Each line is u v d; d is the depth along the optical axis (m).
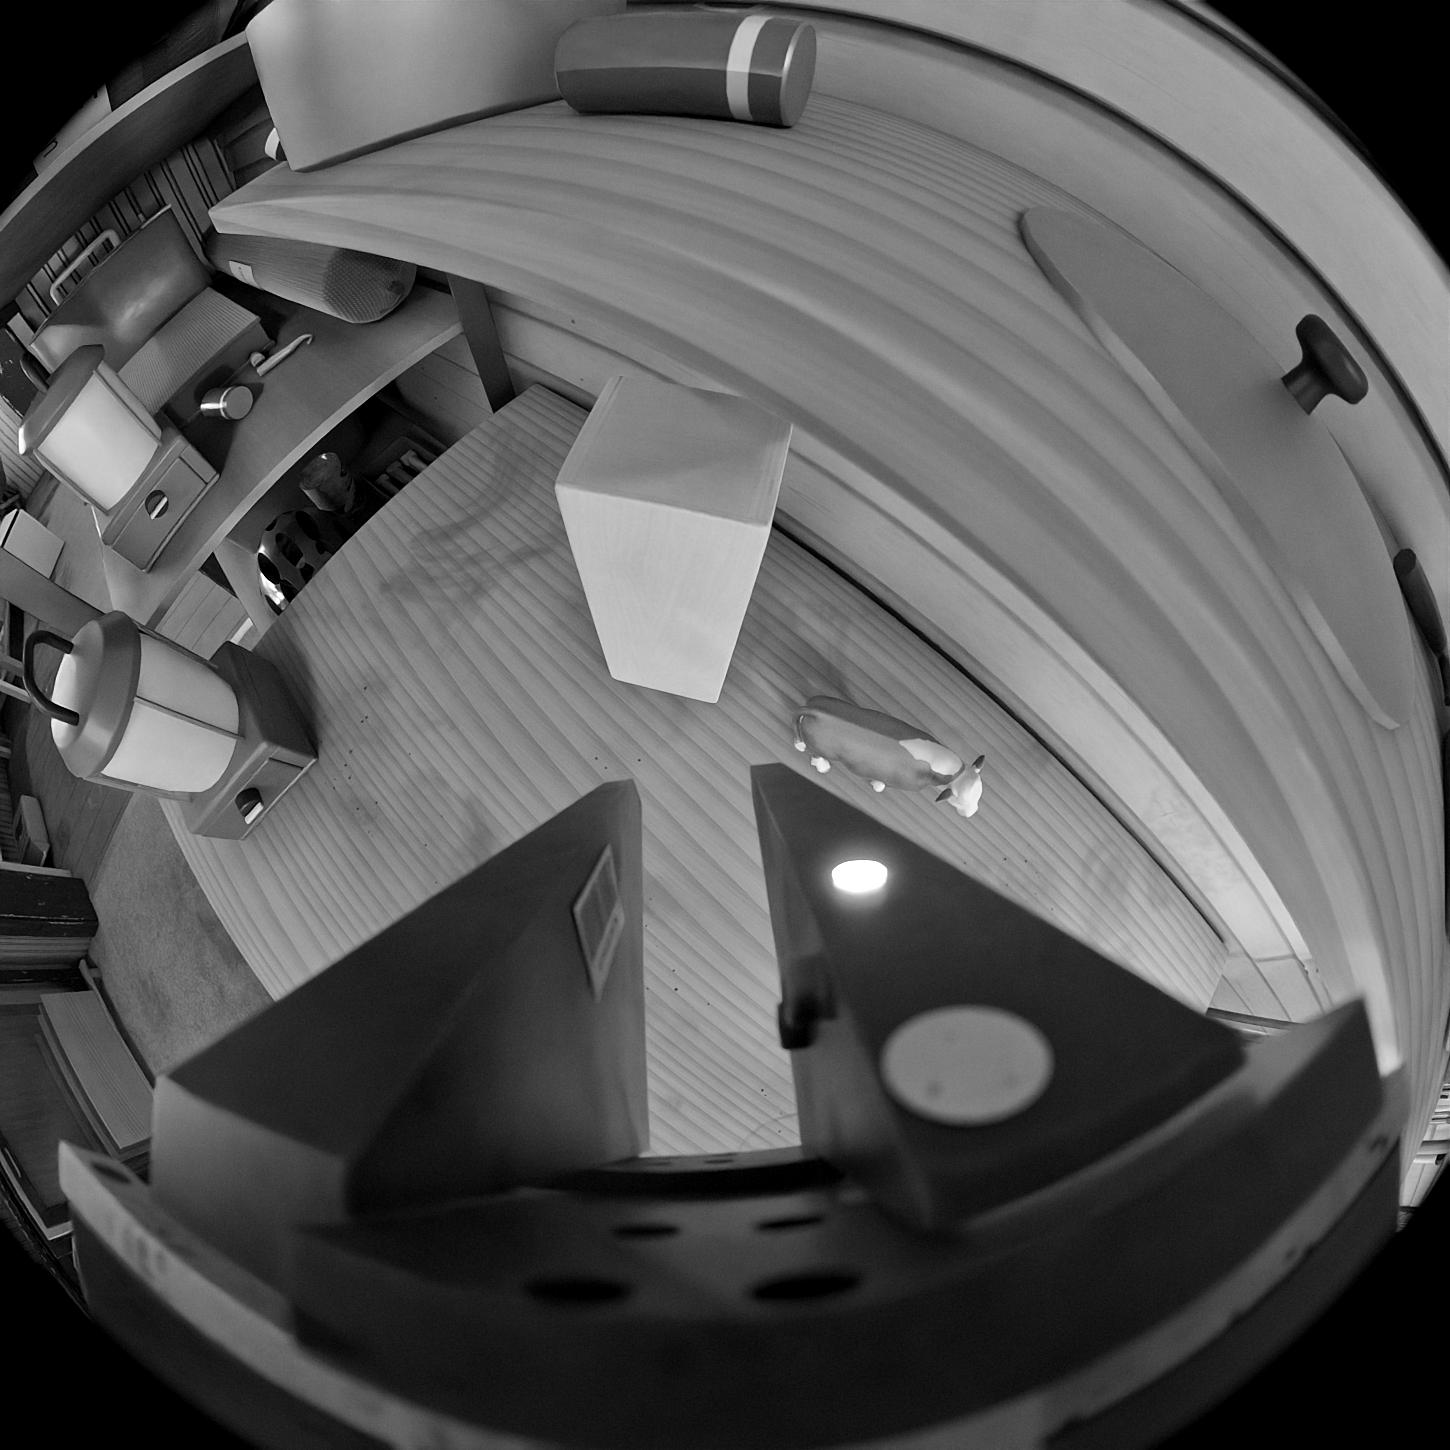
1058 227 0.060
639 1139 0.061
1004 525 0.051
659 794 0.346
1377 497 0.069
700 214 0.050
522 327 0.395
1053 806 0.358
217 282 0.428
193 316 0.322
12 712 1.037
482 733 0.350
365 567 0.382
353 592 0.375
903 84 0.089
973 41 0.053
